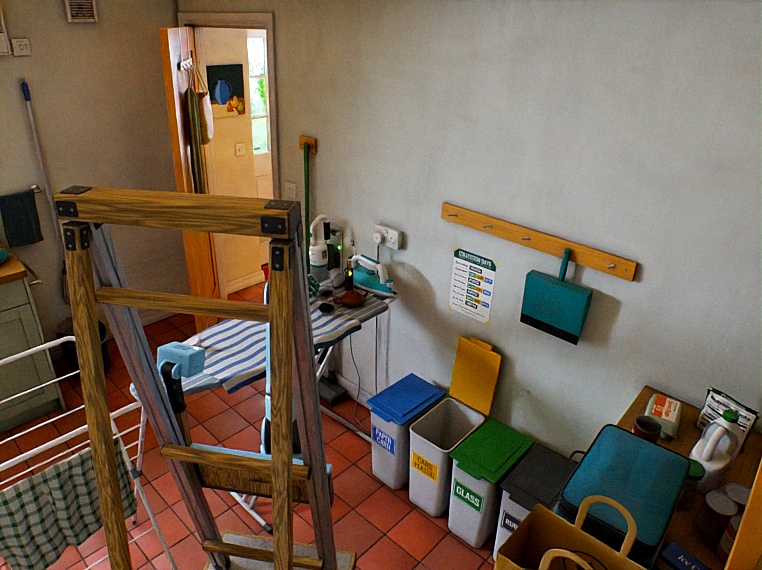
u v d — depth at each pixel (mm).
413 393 2448
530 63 1786
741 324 1573
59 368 3231
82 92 2938
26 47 2649
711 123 1468
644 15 1498
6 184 2800
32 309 2583
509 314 2179
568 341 1953
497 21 1818
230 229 927
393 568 2131
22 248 2967
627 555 1039
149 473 2523
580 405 2072
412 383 2516
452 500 2219
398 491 2502
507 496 1975
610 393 1963
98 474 1139
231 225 923
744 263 1518
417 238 2400
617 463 1188
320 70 2491
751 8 1317
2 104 2663
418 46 2076
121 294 1060
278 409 1024
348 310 2299
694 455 1401
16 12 2572
